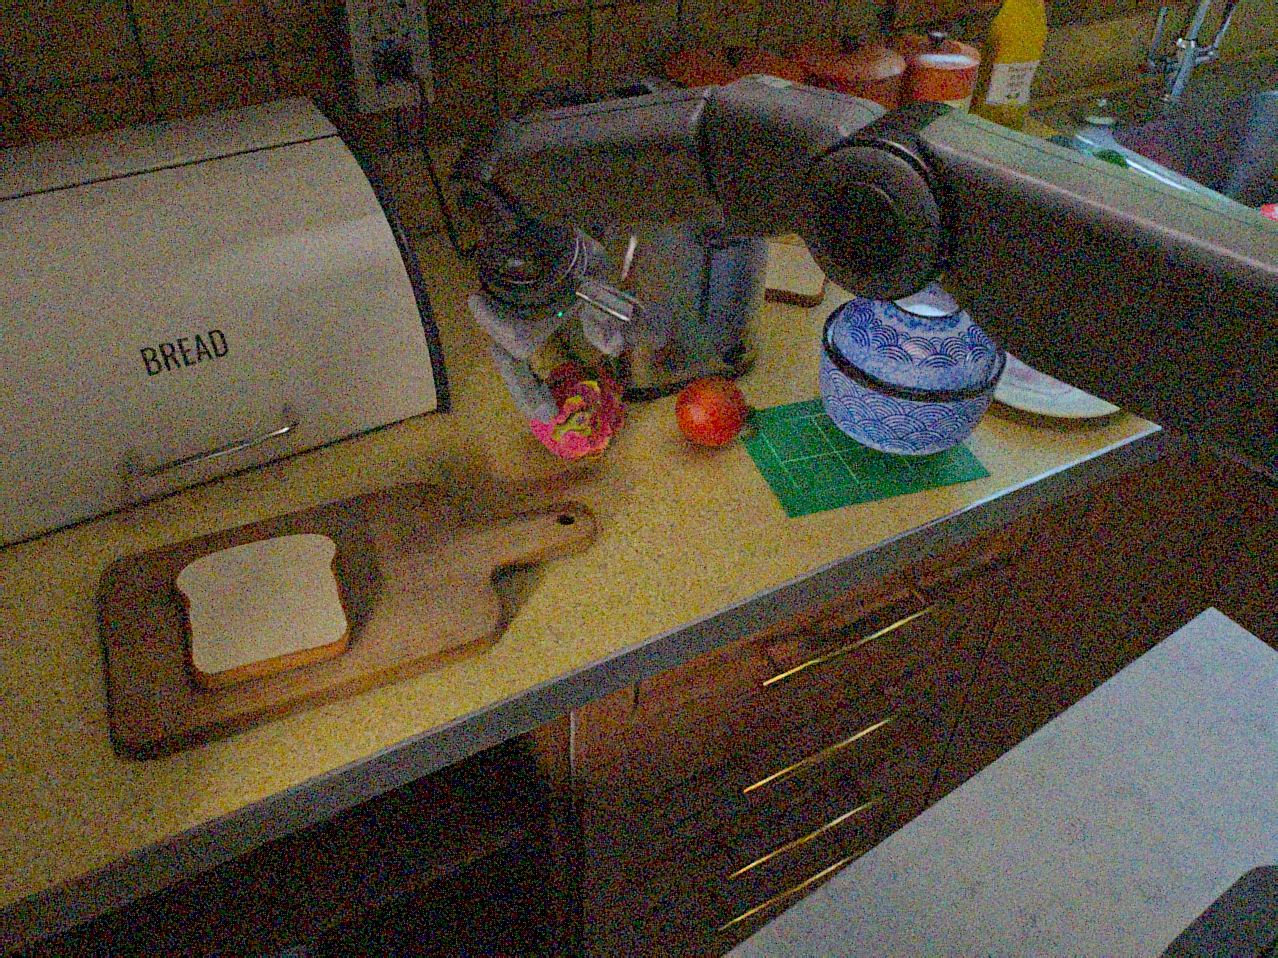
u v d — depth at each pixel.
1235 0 1.455
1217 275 0.350
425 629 0.705
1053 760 0.676
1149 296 0.367
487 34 1.069
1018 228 0.386
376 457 0.863
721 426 0.842
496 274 0.645
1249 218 0.366
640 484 0.849
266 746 0.654
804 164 0.429
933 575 0.982
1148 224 0.361
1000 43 1.296
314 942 1.078
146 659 0.678
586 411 0.797
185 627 0.699
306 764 0.645
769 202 0.455
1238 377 0.361
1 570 0.756
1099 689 0.720
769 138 0.439
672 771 0.946
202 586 0.710
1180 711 0.709
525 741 0.919
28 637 0.711
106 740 0.653
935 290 0.843
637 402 0.931
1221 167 1.588
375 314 0.847
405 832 0.922
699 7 1.170
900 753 1.196
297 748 0.653
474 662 0.708
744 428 0.887
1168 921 0.598
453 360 0.969
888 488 0.852
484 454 0.870
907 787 1.253
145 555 0.747
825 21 1.265
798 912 0.595
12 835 0.604
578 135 0.506
